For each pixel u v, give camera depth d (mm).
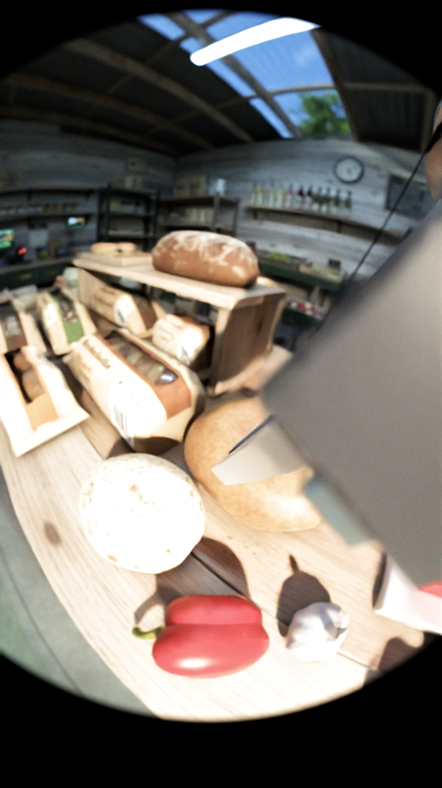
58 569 146
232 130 1673
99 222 2325
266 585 165
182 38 545
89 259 631
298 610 138
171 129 1754
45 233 1936
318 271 1736
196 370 479
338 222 1680
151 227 2947
